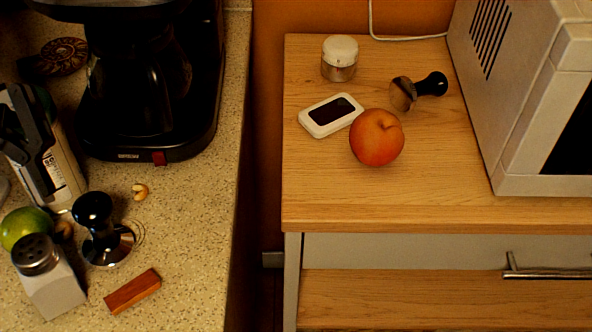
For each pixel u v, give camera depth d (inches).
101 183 27.30
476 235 30.39
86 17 21.58
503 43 28.56
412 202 29.77
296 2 38.44
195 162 28.42
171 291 23.48
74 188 25.59
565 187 28.93
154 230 25.54
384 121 30.03
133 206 26.42
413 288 41.38
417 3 38.59
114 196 26.79
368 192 30.14
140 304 23.04
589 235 30.49
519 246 31.29
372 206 29.51
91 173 27.71
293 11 38.99
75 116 28.33
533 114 25.01
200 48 30.47
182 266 24.31
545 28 23.96
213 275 24.06
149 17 21.74
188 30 29.56
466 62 34.36
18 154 18.36
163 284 23.69
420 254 31.85
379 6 38.74
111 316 22.64
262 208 56.78
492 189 30.55
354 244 30.99
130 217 25.95
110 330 22.24
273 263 64.19
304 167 31.22
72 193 25.60
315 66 37.33
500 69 28.91
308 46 38.81
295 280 34.08
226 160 28.57
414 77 36.87
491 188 30.60
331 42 35.16
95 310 22.80
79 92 31.73
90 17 21.58
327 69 35.75
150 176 27.70
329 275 41.90
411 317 39.80
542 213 29.54
